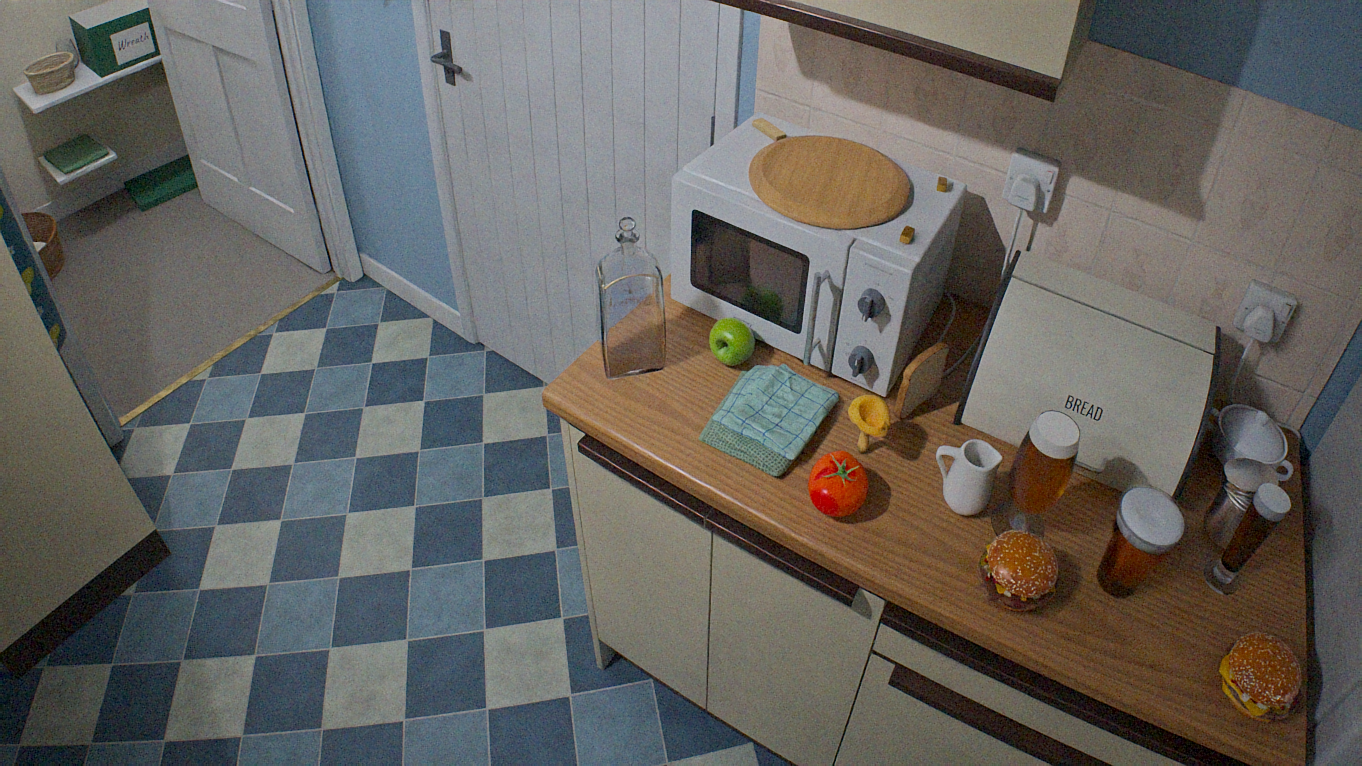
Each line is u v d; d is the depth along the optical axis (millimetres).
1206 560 1032
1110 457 1121
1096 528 1076
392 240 2583
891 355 1205
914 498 1106
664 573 1319
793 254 1218
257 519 1874
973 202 1410
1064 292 1239
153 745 1337
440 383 2391
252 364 2334
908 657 1078
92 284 2519
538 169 2004
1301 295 1166
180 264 2690
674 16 1579
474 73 1976
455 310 2545
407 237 2516
